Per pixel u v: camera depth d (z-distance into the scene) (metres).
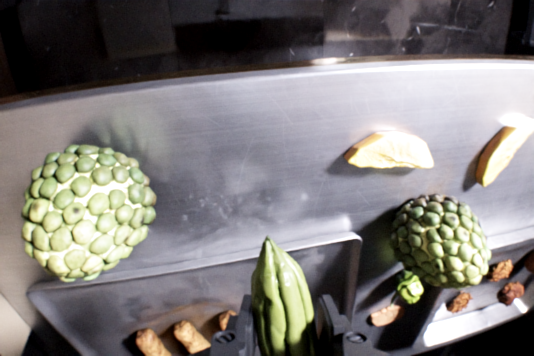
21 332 0.335
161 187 0.271
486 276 0.457
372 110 0.265
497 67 0.261
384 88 0.255
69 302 0.327
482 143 0.306
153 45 1.059
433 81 0.259
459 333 0.486
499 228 0.395
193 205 0.287
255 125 0.254
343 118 0.264
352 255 0.353
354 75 0.245
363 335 0.122
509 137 0.289
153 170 0.261
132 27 1.014
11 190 0.246
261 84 0.237
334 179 0.298
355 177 0.301
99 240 0.179
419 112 0.273
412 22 1.160
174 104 0.234
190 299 0.354
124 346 0.390
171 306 0.356
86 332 0.362
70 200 0.175
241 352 0.120
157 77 0.255
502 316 0.503
